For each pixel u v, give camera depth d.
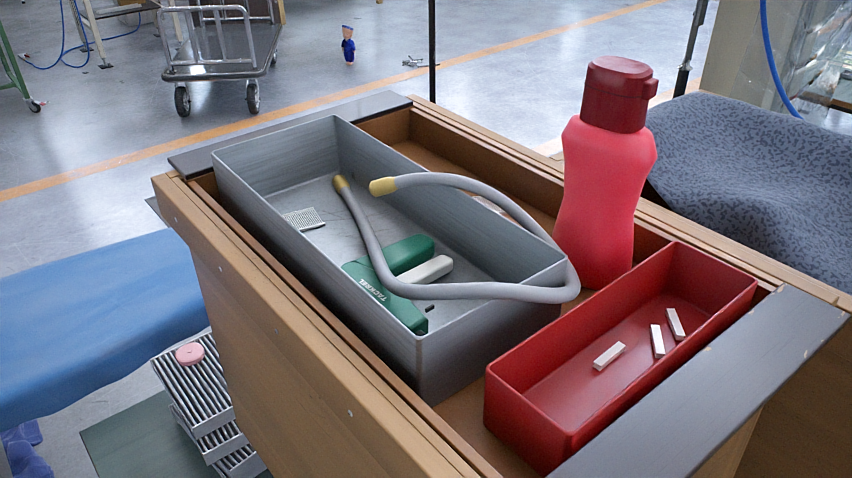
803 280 0.591
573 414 0.526
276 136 0.786
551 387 0.550
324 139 0.832
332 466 0.670
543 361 0.543
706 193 0.879
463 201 0.664
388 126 0.918
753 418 0.655
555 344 0.544
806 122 0.963
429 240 0.692
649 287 0.625
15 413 1.141
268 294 0.583
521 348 0.508
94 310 1.306
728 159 0.960
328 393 0.530
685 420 0.452
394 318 0.503
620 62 0.562
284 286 0.594
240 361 0.831
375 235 0.742
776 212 0.832
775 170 0.941
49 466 2.032
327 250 0.719
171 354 1.184
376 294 0.611
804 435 0.736
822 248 0.819
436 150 0.913
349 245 0.726
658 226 0.670
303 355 0.546
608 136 0.572
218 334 0.876
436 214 0.715
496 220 0.630
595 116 0.574
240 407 0.945
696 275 0.617
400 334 0.502
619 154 0.569
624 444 0.436
